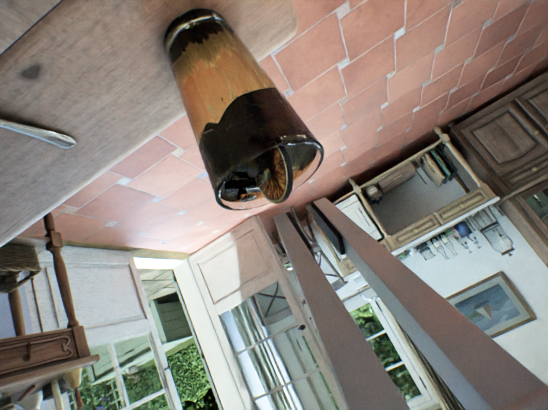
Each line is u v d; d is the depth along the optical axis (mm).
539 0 1970
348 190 3625
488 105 3234
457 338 83
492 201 2771
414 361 3277
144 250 2562
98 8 236
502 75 2727
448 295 3206
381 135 2689
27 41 234
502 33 2117
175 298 4400
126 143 366
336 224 138
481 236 3212
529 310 2953
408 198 3513
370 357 85
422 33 1737
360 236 127
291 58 1466
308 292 110
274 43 336
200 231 2748
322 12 1320
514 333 2971
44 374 1098
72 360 1209
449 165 3036
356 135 2475
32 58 245
